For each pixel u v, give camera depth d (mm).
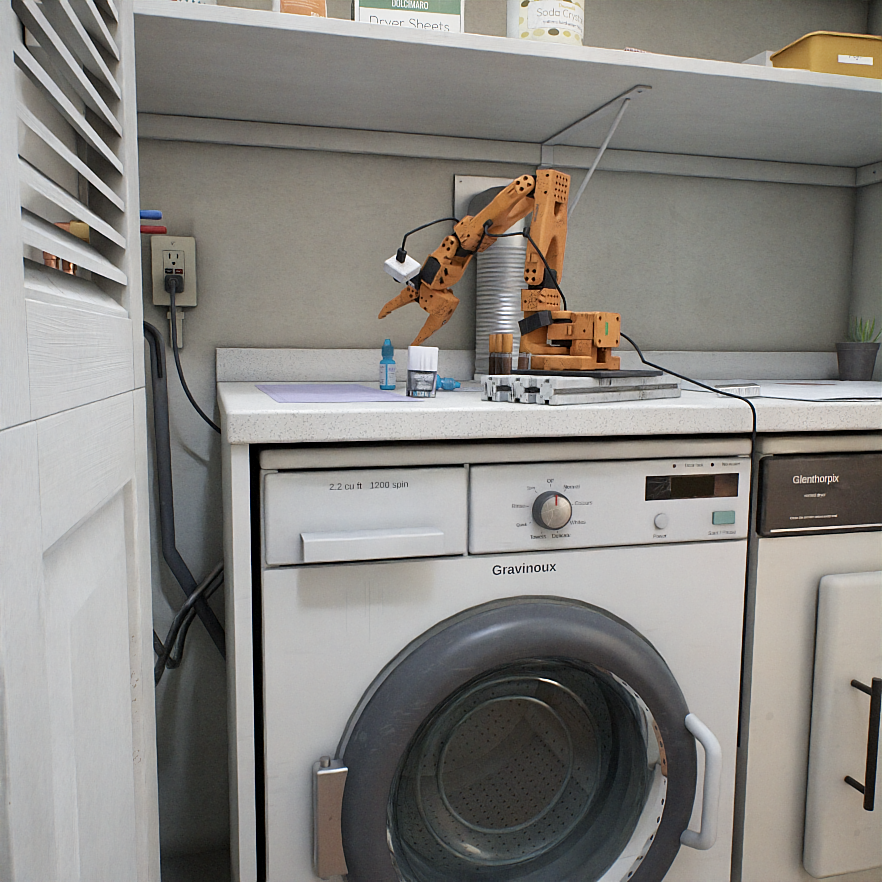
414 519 928
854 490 1080
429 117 1417
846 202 1804
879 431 1133
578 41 1178
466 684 933
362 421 865
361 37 1055
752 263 1760
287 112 1393
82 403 452
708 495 1023
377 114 1401
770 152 1650
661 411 955
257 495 933
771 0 1705
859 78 1251
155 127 1407
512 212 1115
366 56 1123
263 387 1286
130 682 627
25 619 343
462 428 894
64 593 424
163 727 1542
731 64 1193
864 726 1088
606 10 1615
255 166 1477
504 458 952
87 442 462
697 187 1707
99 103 522
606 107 1335
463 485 939
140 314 652
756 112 1373
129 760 583
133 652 627
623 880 1013
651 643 1032
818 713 1082
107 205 603
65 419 414
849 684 1074
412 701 907
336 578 917
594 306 1676
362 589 926
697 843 990
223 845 1597
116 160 576
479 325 1528
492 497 950
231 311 1493
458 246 1141
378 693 923
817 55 1284
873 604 1070
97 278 607
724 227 1734
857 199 1805
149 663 672
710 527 1030
